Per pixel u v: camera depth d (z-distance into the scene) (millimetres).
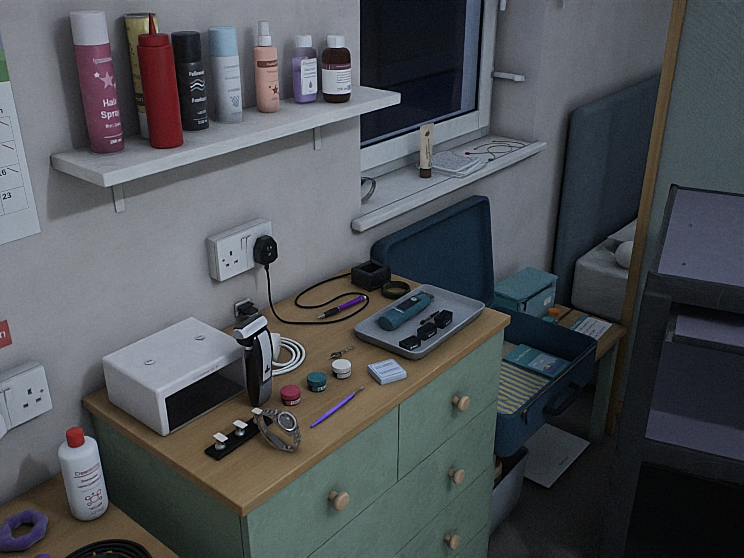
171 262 1474
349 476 1364
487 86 2436
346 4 1641
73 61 1208
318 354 1532
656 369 1531
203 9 1366
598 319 2544
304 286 1800
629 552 1966
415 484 1570
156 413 1277
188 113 1329
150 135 1252
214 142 1287
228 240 1526
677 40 2114
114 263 1374
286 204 1674
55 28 1171
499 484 2184
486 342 1636
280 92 1566
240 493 1169
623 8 2717
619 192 2978
